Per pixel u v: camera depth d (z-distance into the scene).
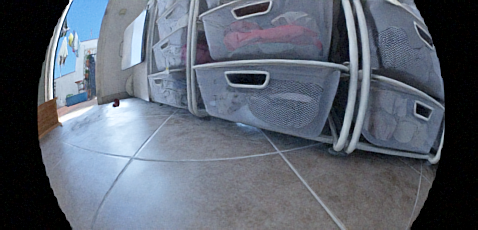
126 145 0.235
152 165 0.191
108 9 0.477
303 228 0.093
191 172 0.192
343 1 0.115
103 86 0.761
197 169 0.201
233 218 0.116
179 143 0.281
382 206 0.062
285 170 0.201
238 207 0.133
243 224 0.108
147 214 0.095
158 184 0.151
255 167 0.213
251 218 0.116
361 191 0.113
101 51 0.634
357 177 0.145
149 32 0.587
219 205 0.134
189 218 0.108
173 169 0.192
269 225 0.105
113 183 0.116
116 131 0.297
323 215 0.102
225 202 0.140
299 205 0.127
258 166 0.215
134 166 0.174
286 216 0.114
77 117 0.359
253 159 0.236
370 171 0.145
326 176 0.171
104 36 0.600
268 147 0.278
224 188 0.164
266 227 0.103
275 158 0.237
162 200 0.125
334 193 0.131
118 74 0.897
